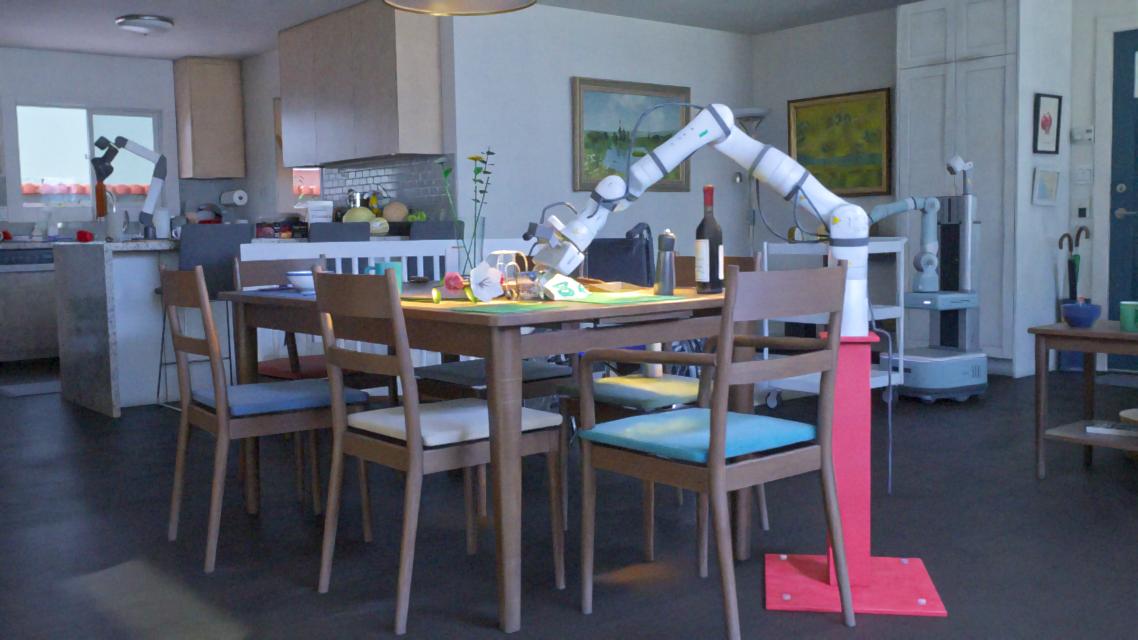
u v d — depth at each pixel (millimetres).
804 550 3137
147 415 5739
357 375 3968
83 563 3153
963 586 2801
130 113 9139
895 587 2766
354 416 2860
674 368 4803
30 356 8183
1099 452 4363
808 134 8238
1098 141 6595
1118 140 6520
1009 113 6367
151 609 2752
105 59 8941
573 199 7539
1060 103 6553
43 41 8257
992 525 3354
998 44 6391
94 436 5164
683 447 2376
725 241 8540
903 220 6960
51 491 4059
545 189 7378
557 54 7387
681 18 7862
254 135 9247
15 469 4459
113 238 6402
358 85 7162
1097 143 6601
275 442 4924
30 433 5278
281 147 8942
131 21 7385
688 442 2409
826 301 2416
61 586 2949
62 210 8773
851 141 7947
